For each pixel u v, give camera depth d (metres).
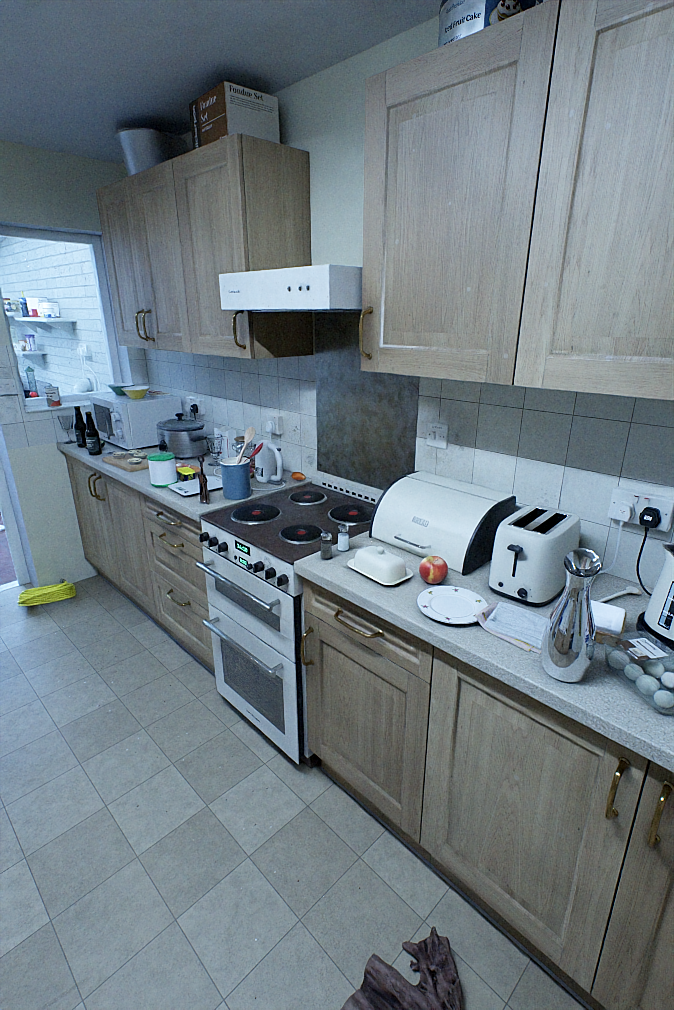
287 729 1.858
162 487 2.246
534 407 1.538
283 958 1.392
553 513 1.426
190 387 2.960
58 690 2.366
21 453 2.916
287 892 1.545
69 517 3.185
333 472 2.249
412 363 1.425
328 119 1.818
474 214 1.201
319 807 1.802
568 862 1.157
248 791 1.863
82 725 2.165
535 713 1.113
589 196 1.029
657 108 0.923
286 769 1.950
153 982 1.347
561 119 1.030
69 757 2.012
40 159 2.656
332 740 1.727
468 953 1.402
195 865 1.620
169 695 2.328
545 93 1.039
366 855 1.646
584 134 1.015
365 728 1.575
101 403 2.911
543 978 1.354
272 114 1.881
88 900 1.531
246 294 1.683
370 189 1.385
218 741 2.078
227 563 1.876
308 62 1.731
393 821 1.587
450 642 1.193
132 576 2.753
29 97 2.029
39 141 2.542
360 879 1.578
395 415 1.921
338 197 1.869
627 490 1.391
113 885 1.568
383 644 1.418
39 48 1.657
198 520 1.964
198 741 2.079
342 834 1.711
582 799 1.090
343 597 1.439
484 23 1.141
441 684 1.294
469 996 1.318
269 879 1.579
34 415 2.914
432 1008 1.252
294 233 1.951
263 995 1.320
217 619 2.033
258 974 1.360
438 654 1.276
